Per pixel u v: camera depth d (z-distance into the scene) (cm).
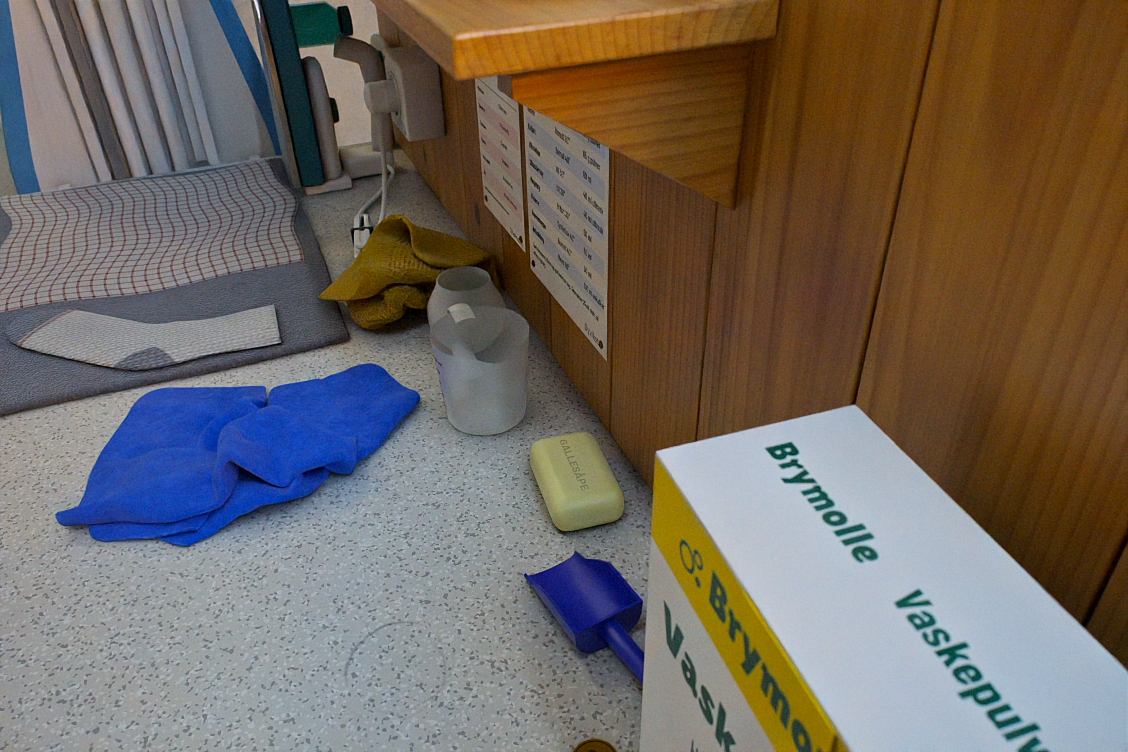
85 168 120.7
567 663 53.6
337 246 101.6
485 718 50.6
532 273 81.5
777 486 30.2
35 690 52.8
